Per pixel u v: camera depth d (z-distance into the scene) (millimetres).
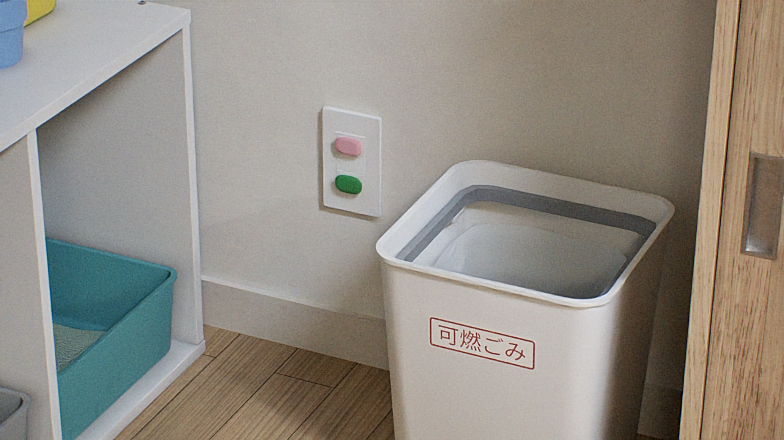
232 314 2340
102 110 2205
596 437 1924
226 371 2273
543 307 1837
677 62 1969
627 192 2011
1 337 2009
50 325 1989
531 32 2023
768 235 1710
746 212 1698
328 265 2260
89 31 2060
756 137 1665
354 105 2153
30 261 1948
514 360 1880
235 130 2235
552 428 1900
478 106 2087
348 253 2241
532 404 1897
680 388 2130
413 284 1889
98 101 2202
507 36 2037
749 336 1750
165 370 2246
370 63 2121
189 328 2287
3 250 1957
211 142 2256
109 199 2256
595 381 1875
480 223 2095
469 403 1929
